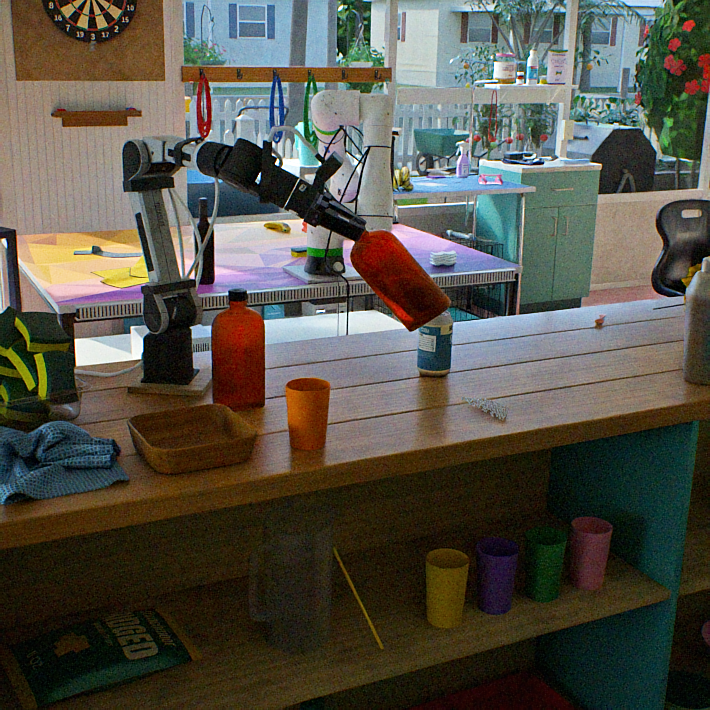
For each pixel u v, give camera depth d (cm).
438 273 395.1
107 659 170.6
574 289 621.9
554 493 236.6
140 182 186.7
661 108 741.7
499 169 600.4
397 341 226.2
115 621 180.4
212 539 202.7
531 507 237.9
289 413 164.7
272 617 193.3
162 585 200.5
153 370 192.9
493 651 244.8
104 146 519.3
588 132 701.6
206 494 151.4
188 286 192.3
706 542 226.1
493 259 422.4
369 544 220.1
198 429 171.2
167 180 190.8
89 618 191.8
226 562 205.5
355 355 215.6
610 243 684.0
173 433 169.2
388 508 219.8
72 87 504.9
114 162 523.6
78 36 495.2
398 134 484.6
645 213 690.5
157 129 528.8
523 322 243.7
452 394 193.0
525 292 606.1
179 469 154.4
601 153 685.7
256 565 208.9
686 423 196.7
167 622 184.6
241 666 178.1
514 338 230.3
